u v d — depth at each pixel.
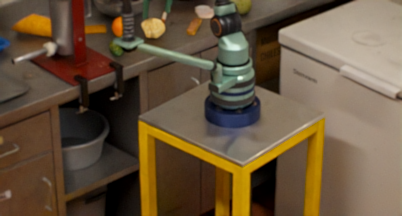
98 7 3.758
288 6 3.869
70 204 3.662
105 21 3.753
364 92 3.539
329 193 3.840
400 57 3.563
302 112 3.348
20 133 3.257
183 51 3.577
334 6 4.418
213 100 3.271
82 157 3.601
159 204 3.815
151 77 3.557
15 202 3.344
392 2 3.989
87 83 3.315
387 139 3.526
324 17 3.857
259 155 3.131
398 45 3.647
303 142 3.860
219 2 3.189
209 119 3.287
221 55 3.209
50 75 3.379
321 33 3.733
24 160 3.311
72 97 3.316
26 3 3.739
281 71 3.828
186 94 3.457
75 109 3.790
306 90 3.757
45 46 3.389
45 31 3.606
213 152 3.146
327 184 3.832
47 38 3.628
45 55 3.491
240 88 3.222
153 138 3.363
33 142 3.307
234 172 3.115
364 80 3.467
